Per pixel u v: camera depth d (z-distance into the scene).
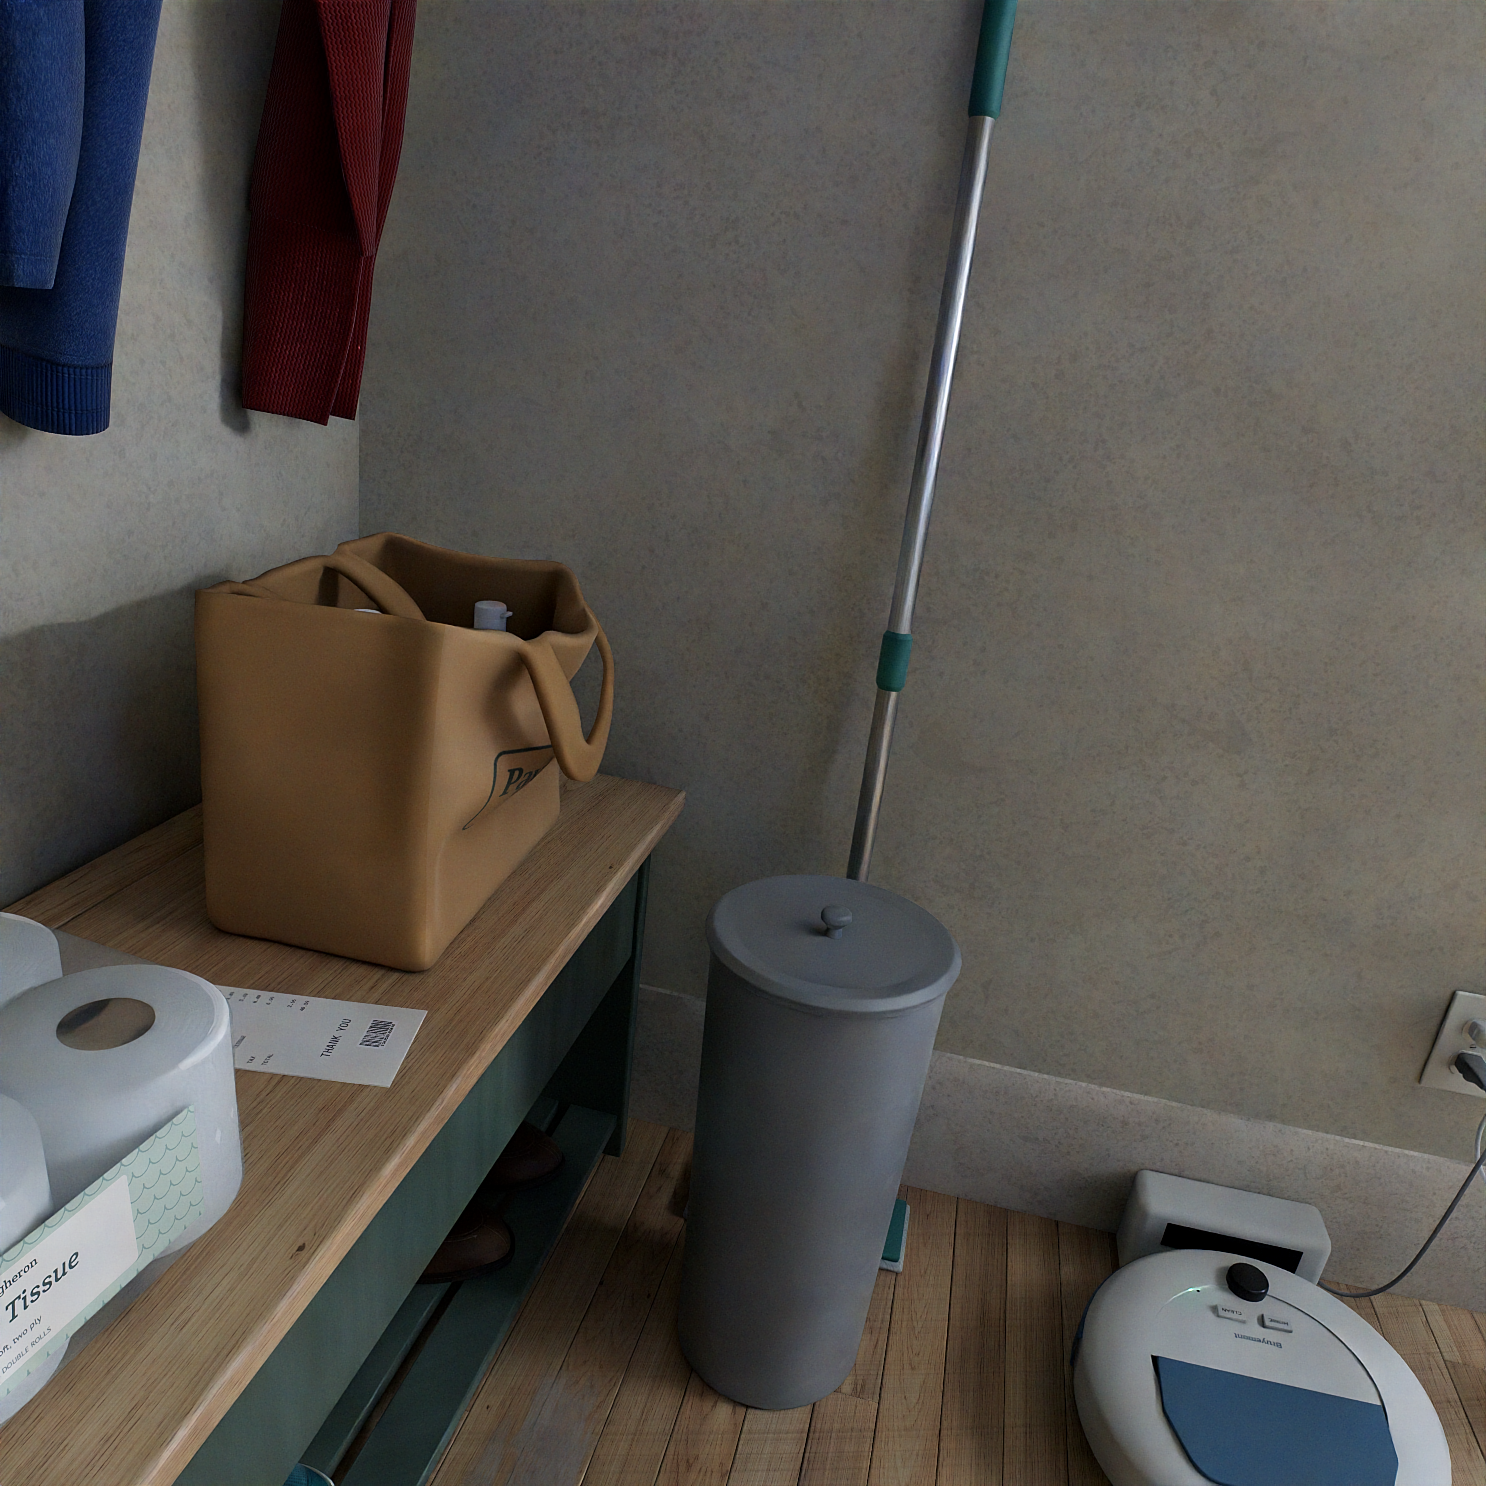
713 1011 0.863
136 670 0.867
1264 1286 1.017
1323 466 0.928
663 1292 1.059
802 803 1.137
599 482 1.078
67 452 0.757
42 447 0.735
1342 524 0.939
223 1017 0.501
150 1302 0.464
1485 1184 1.091
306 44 0.810
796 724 1.111
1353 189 0.858
